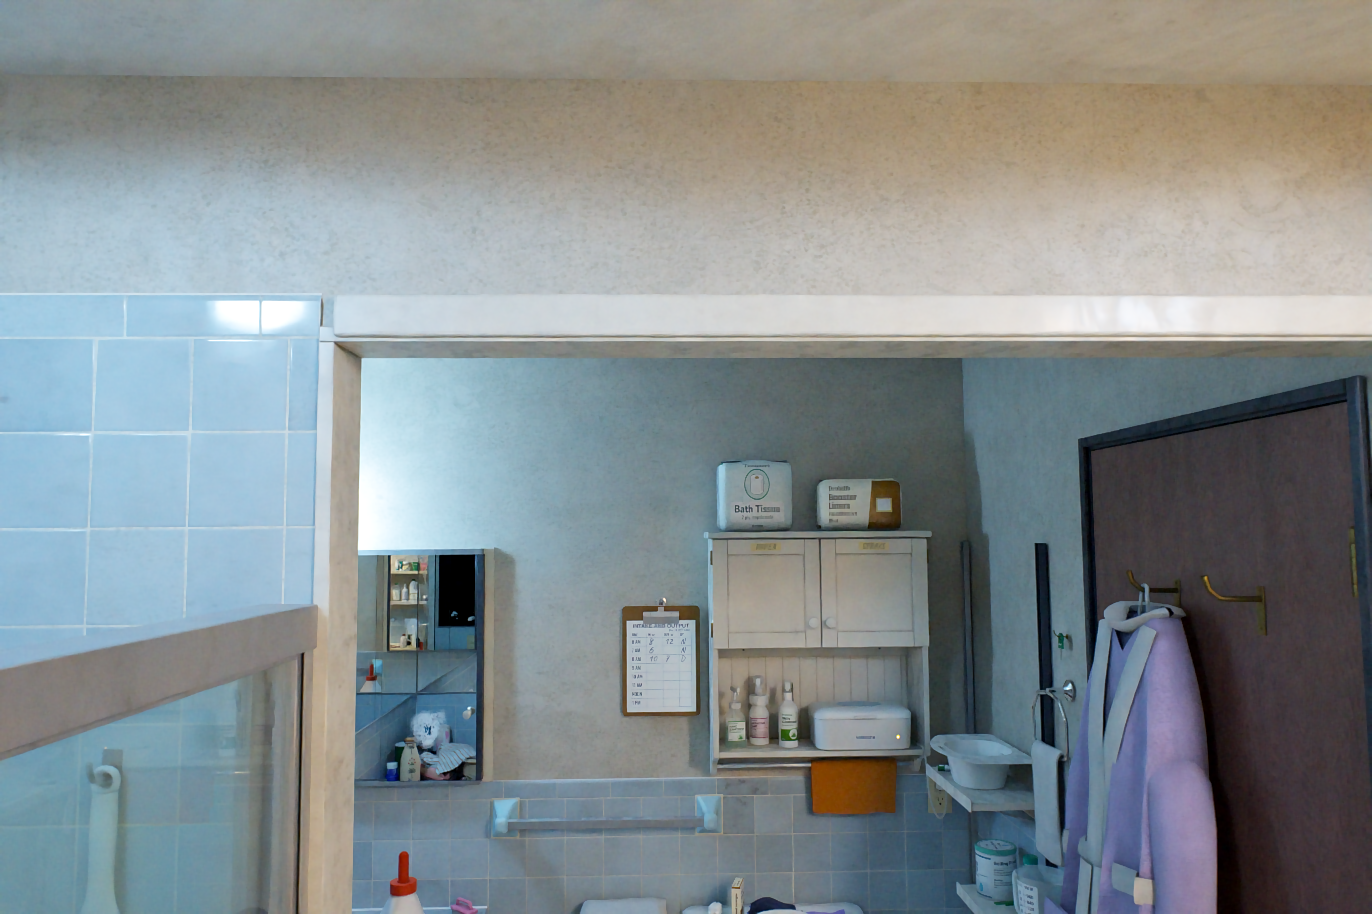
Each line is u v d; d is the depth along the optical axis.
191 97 1.131
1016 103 1.163
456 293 1.124
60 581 1.080
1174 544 1.716
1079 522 2.108
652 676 2.781
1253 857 1.494
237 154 1.128
